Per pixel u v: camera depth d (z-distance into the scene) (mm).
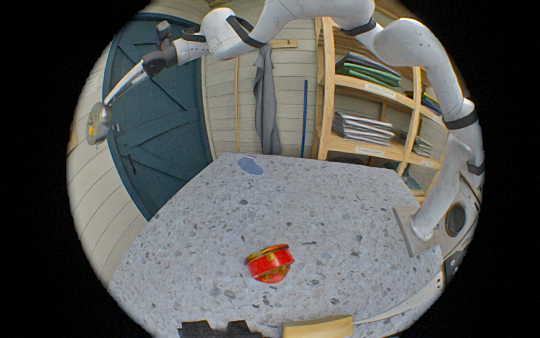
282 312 122
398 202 321
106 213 211
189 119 923
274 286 171
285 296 151
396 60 89
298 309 125
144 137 527
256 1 414
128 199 403
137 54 200
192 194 390
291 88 880
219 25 117
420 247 138
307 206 356
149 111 528
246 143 1208
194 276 164
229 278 178
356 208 332
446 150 105
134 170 468
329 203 361
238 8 471
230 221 308
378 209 314
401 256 159
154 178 661
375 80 428
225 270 193
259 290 162
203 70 862
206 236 260
